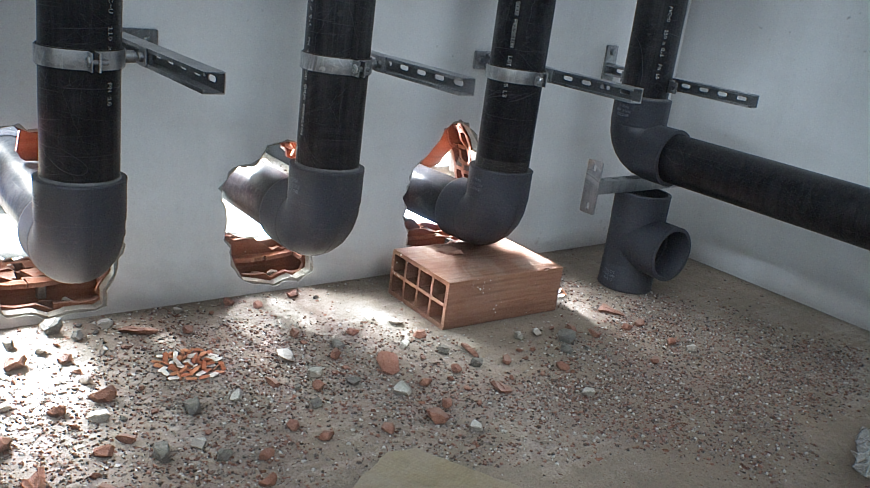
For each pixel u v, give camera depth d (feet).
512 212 5.347
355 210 4.607
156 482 3.348
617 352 5.172
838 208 4.818
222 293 5.221
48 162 3.611
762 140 6.680
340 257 5.697
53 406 3.783
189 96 4.669
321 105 4.324
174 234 4.890
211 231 5.032
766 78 6.597
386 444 3.853
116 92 3.650
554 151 6.656
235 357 4.485
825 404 4.828
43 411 3.740
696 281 6.742
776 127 6.570
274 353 4.588
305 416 4.000
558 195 6.861
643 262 6.022
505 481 3.654
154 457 3.505
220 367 4.333
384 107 5.510
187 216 4.903
